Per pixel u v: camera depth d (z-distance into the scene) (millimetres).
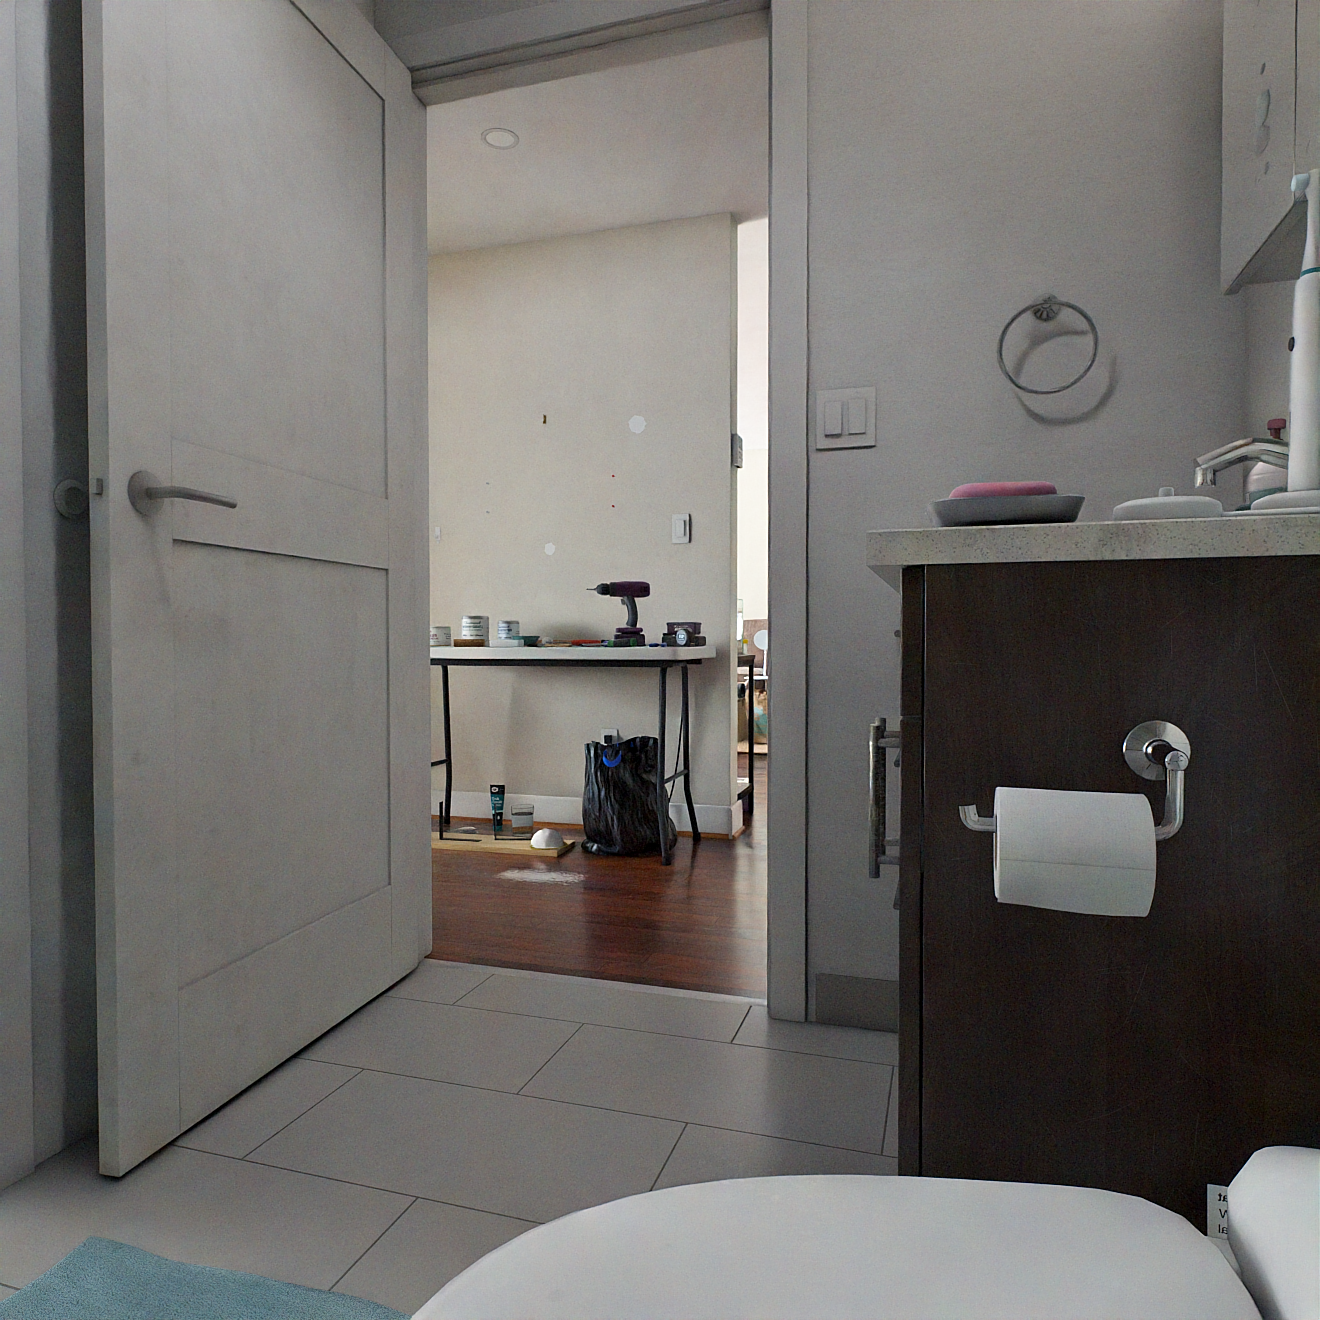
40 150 1338
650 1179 1303
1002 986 753
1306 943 687
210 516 1458
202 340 1449
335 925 1797
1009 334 1703
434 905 2647
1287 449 935
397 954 2028
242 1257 1139
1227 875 702
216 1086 1476
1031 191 1686
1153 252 1627
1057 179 1672
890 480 1774
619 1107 1503
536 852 3260
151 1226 1200
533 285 3757
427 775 2227
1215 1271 411
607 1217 499
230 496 1502
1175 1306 390
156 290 1347
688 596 3583
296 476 1671
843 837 1816
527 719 3807
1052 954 741
